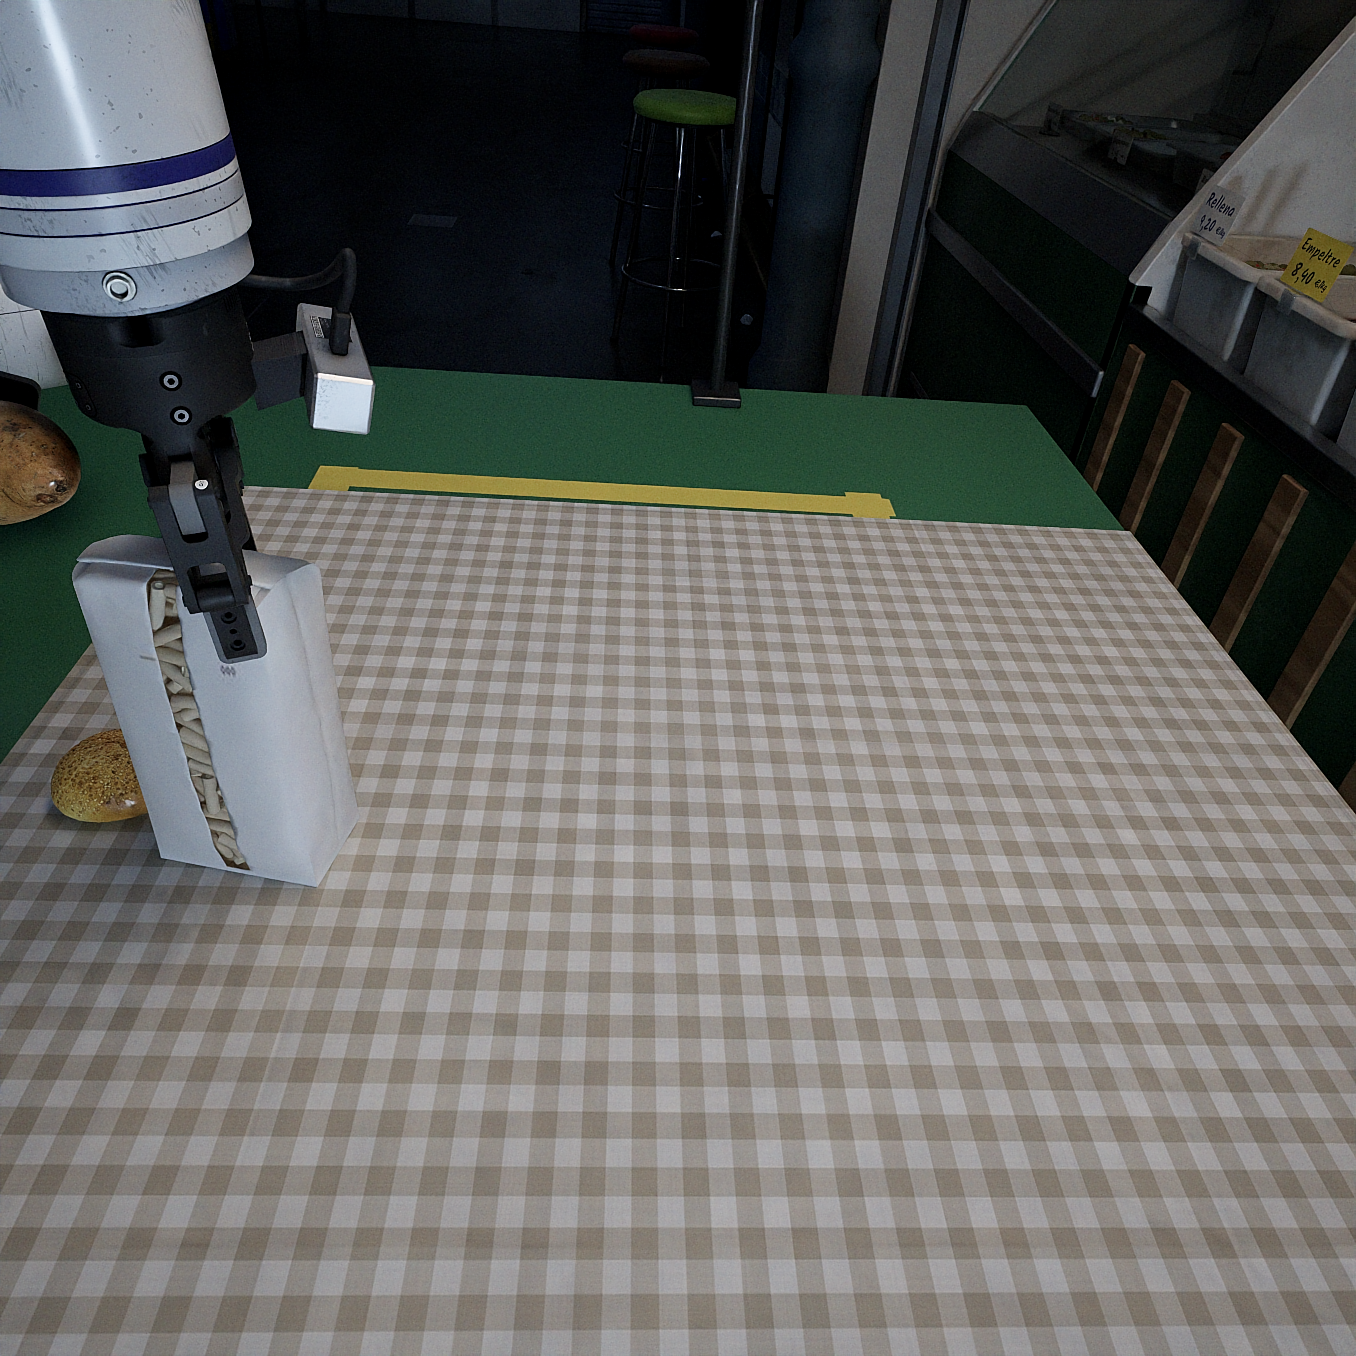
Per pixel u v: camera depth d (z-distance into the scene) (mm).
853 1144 494
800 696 780
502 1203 460
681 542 959
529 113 7100
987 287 2038
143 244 361
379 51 9227
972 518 1047
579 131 6672
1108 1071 537
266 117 6248
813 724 754
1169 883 651
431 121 6561
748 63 1033
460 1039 524
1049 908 626
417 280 3835
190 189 365
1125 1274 455
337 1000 537
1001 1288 446
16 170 338
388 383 1219
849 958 584
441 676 767
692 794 684
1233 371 1274
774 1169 482
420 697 745
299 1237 442
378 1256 438
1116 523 1063
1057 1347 429
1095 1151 501
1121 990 580
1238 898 645
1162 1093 529
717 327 1199
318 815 575
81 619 793
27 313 717
